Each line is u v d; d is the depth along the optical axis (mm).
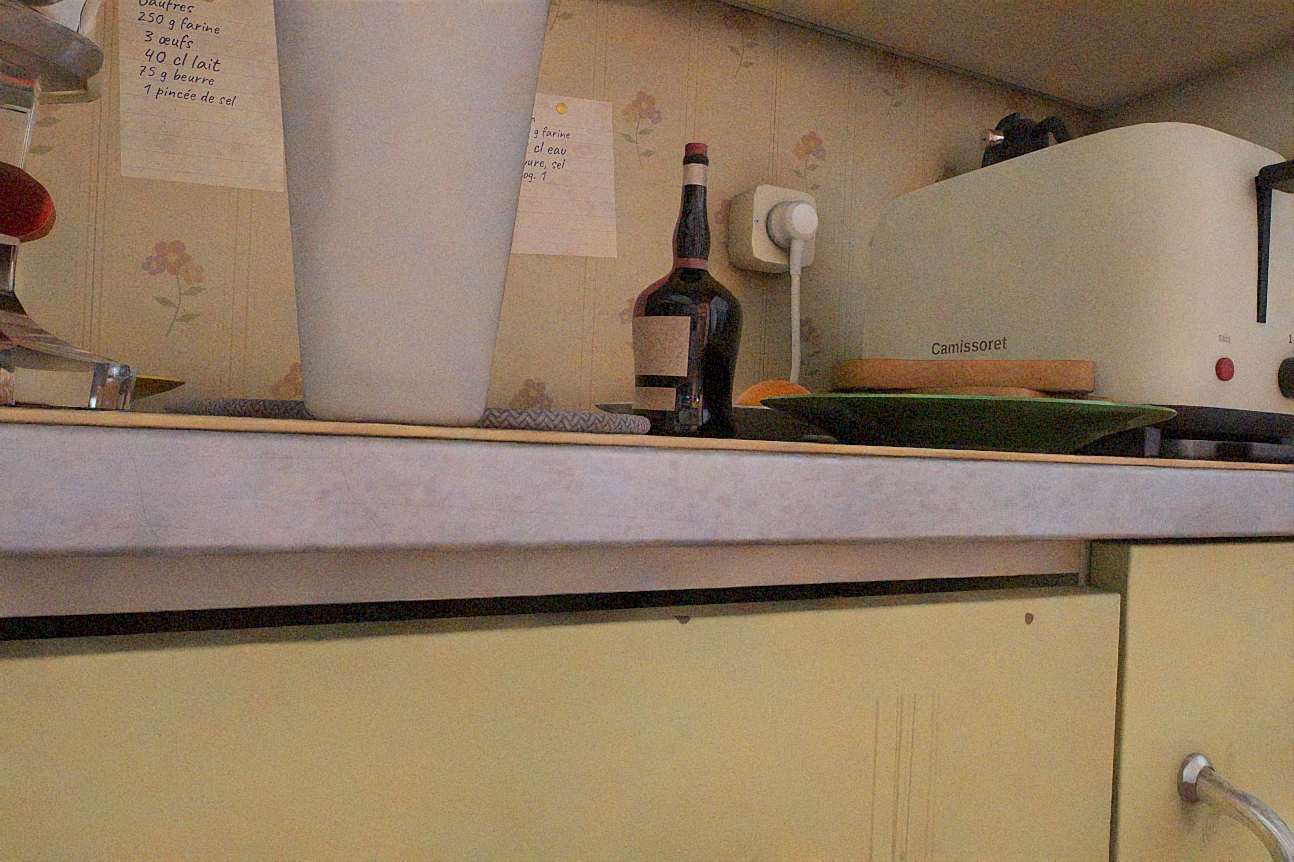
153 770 188
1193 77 865
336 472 192
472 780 219
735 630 252
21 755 178
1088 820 320
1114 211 473
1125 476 307
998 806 300
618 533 222
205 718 193
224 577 212
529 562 245
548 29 694
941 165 877
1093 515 300
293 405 326
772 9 767
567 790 230
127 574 203
